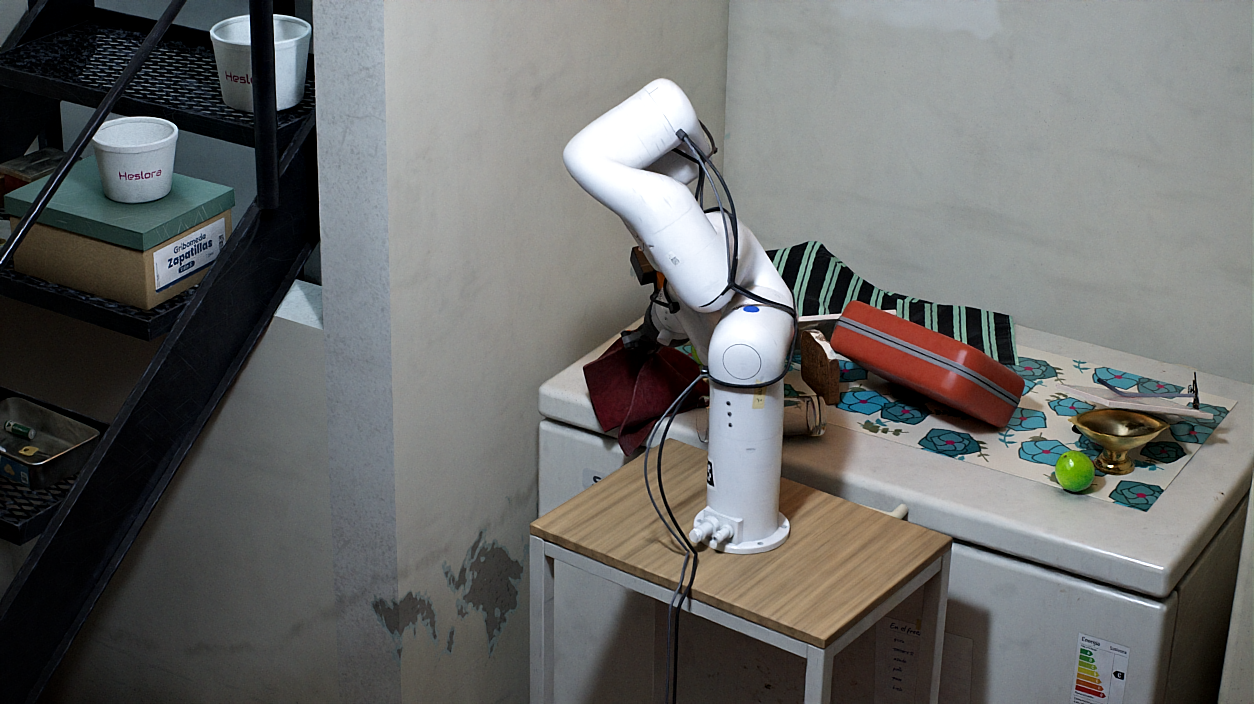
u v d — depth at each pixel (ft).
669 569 9.849
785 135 13.029
